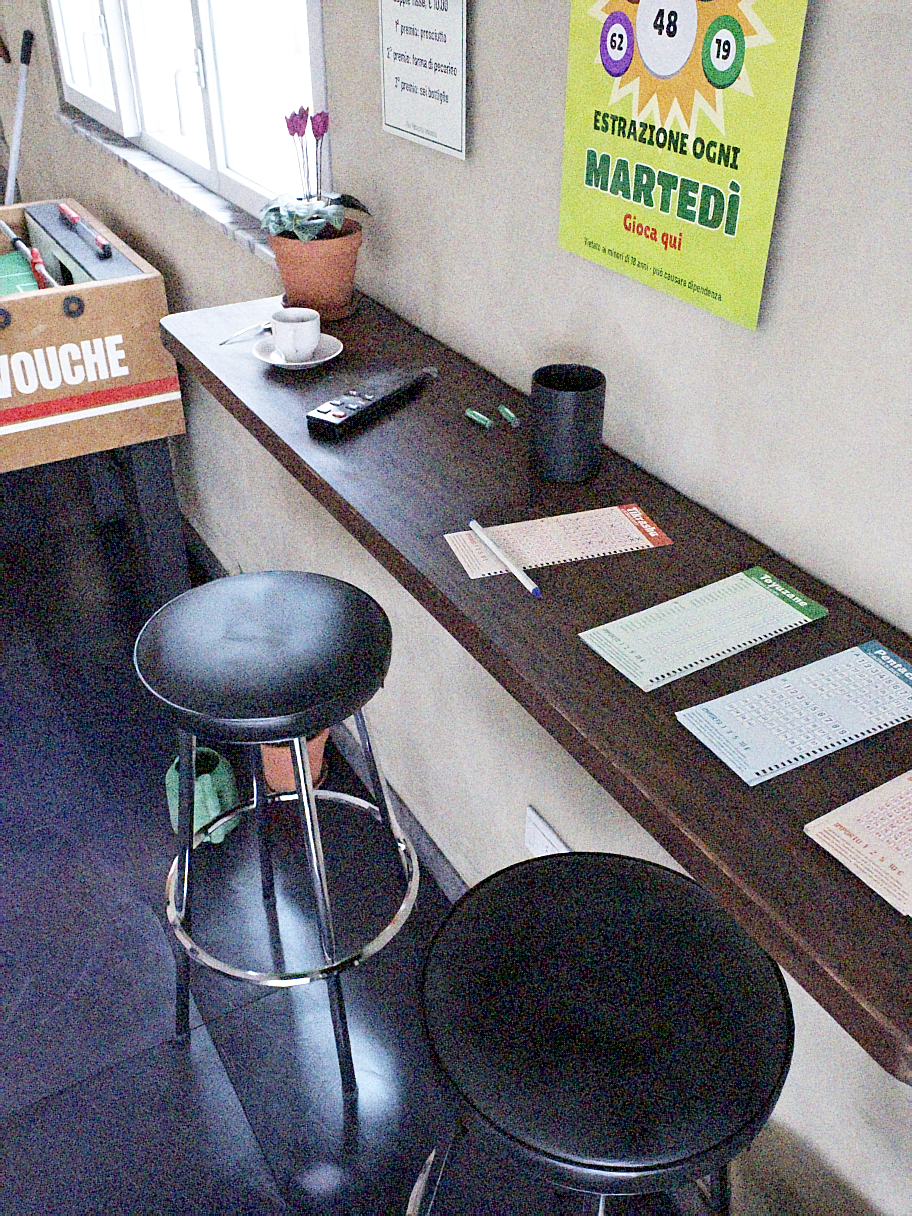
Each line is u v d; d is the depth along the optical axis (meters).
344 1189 1.592
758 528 1.026
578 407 1.068
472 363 1.409
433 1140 1.654
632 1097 0.899
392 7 1.311
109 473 3.110
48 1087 1.724
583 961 1.013
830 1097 1.182
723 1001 0.976
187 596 1.529
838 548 0.945
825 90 0.824
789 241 0.896
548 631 0.897
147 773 2.327
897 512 0.878
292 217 1.431
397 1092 1.719
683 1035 0.947
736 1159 1.397
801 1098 1.231
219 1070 1.750
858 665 0.851
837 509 0.933
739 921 0.686
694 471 1.084
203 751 2.178
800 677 0.838
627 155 1.021
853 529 0.924
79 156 2.959
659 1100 0.897
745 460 1.015
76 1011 1.840
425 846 2.072
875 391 0.863
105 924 1.992
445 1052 0.943
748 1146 0.912
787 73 0.836
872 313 0.844
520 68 1.144
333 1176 1.608
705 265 0.973
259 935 1.973
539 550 1.004
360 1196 1.584
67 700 2.531
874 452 0.881
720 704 0.811
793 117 0.857
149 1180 1.602
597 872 1.104
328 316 1.512
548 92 1.115
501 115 1.198
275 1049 1.781
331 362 1.390
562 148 1.121
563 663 0.861
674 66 0.937
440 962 1.018
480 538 1.022
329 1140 1.654
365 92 1.454
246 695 1.342
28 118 3.404
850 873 0.680
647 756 0.770
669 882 1.095
